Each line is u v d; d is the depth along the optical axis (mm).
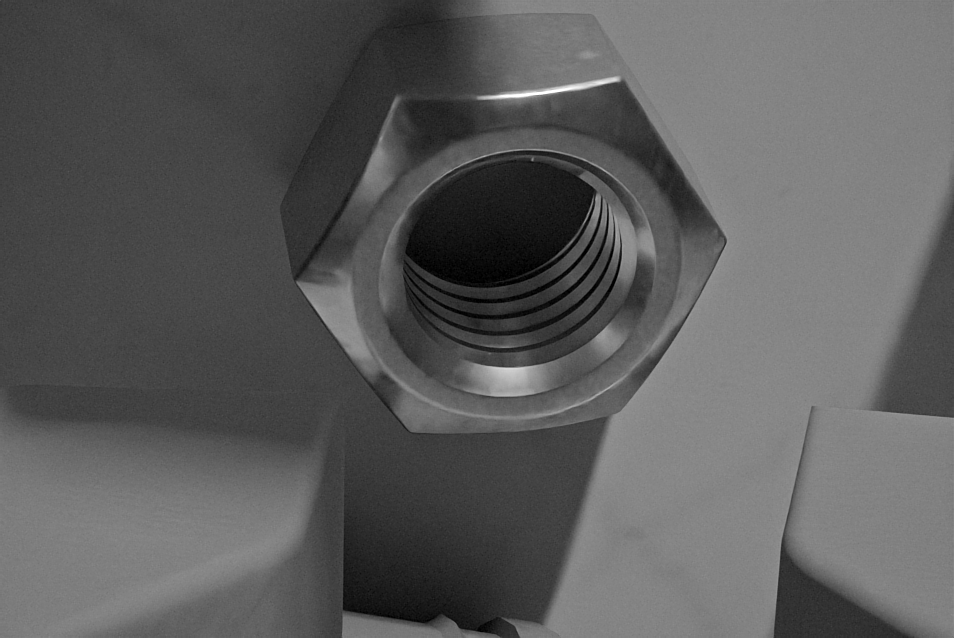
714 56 216
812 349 231
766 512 238
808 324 229
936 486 79
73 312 218
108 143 211
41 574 64
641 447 233
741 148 220
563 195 220
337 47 210
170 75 209
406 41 205
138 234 216
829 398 233
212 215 216
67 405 88
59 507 72
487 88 198
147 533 69
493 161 200
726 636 244
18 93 208
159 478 76
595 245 215
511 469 232
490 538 235
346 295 202
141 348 221
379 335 204
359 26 210
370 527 233
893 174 223
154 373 222
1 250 215
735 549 240
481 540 235
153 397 90
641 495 235
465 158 198
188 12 207
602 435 232
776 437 234
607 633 242
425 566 236
